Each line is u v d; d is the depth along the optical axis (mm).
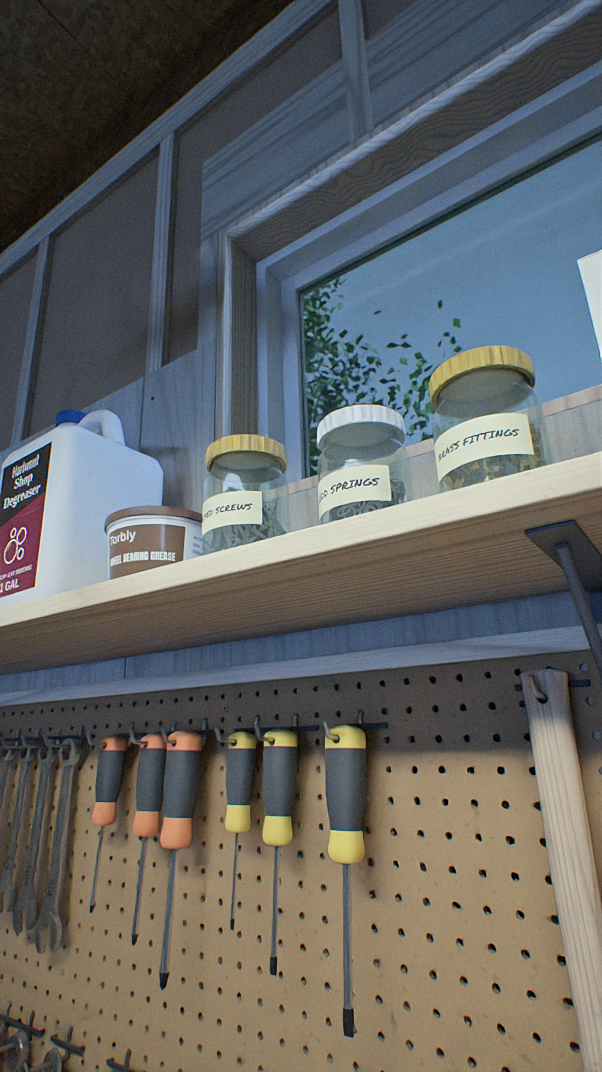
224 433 817
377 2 882
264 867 577
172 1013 596
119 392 992
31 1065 690
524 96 742
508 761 473
